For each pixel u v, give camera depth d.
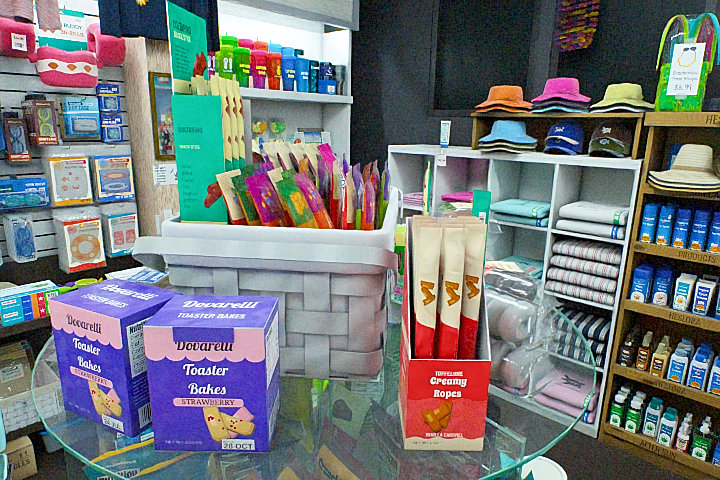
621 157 2.219
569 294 2.375
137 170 2.543
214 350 0.410
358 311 0.534
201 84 0.547
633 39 2.395
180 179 0.559
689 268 2.278
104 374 0.449
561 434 0.471
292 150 0.759
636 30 2.380
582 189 2.621
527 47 2.762
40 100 2.074
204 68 0.613
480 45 2.956
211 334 0.405
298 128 3.281
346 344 0.551
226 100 0.567
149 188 2.478
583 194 2.622
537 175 2.780
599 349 2.322
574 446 2.359
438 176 2.832
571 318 2.459
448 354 0.428
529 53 2.760
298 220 0.533
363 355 0.545
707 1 2.136
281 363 0.559
